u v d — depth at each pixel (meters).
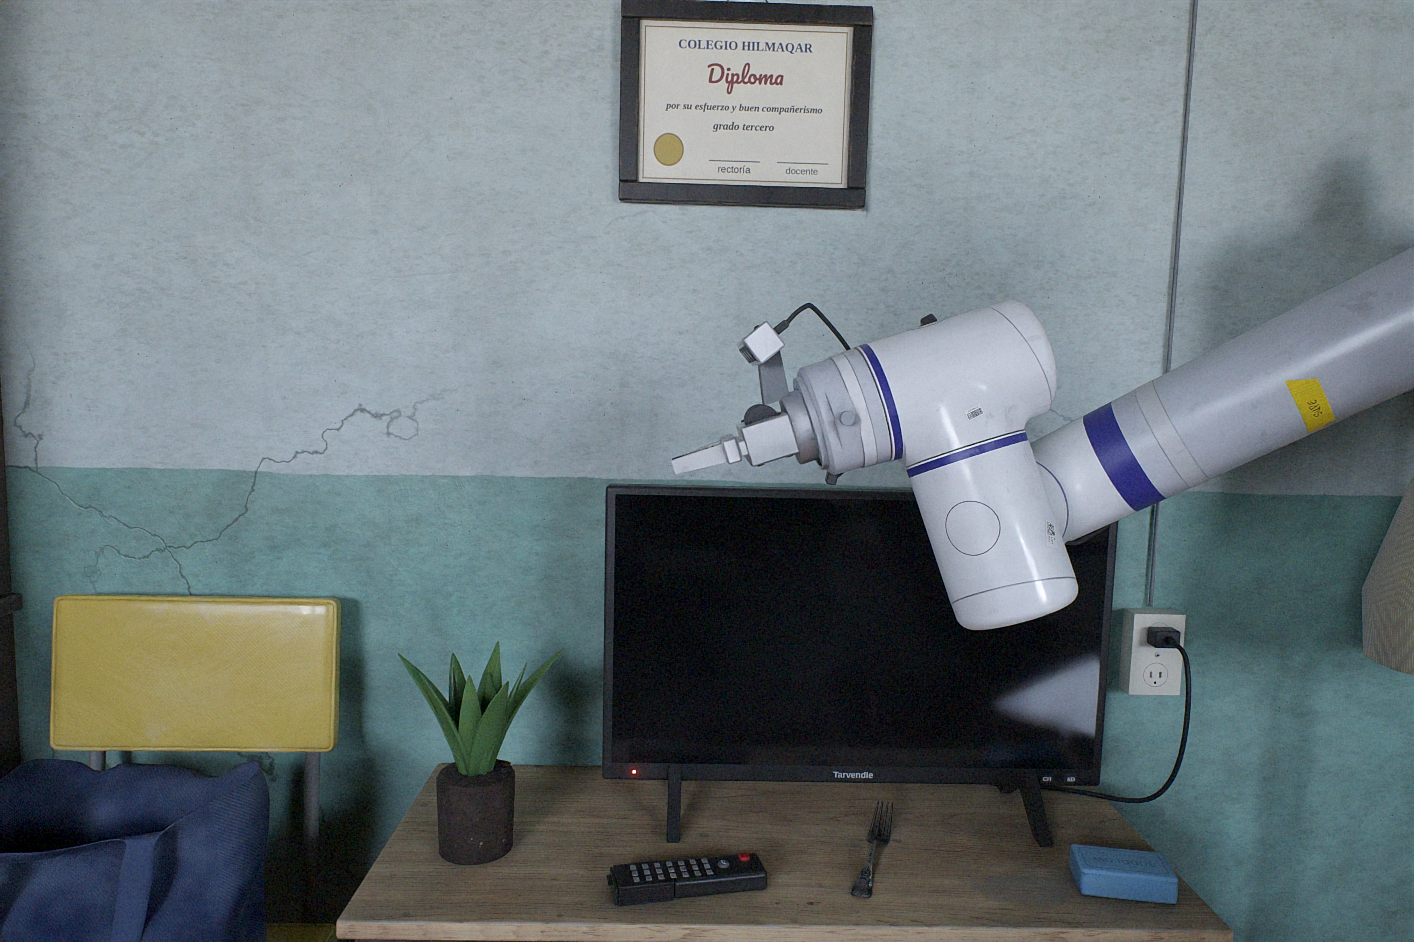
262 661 1.225
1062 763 1.175
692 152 1.227
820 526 1.137
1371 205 1.266
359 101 1.221
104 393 1.253
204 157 1.223
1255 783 1.349
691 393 1.269
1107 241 1.261
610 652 1.148
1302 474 1.300
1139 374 1.282
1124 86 1.240
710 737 1.161
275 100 1.217
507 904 0.971
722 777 1.167
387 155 1.228
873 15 1.224
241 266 1.239
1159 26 1.234
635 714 1.156
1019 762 1.173
